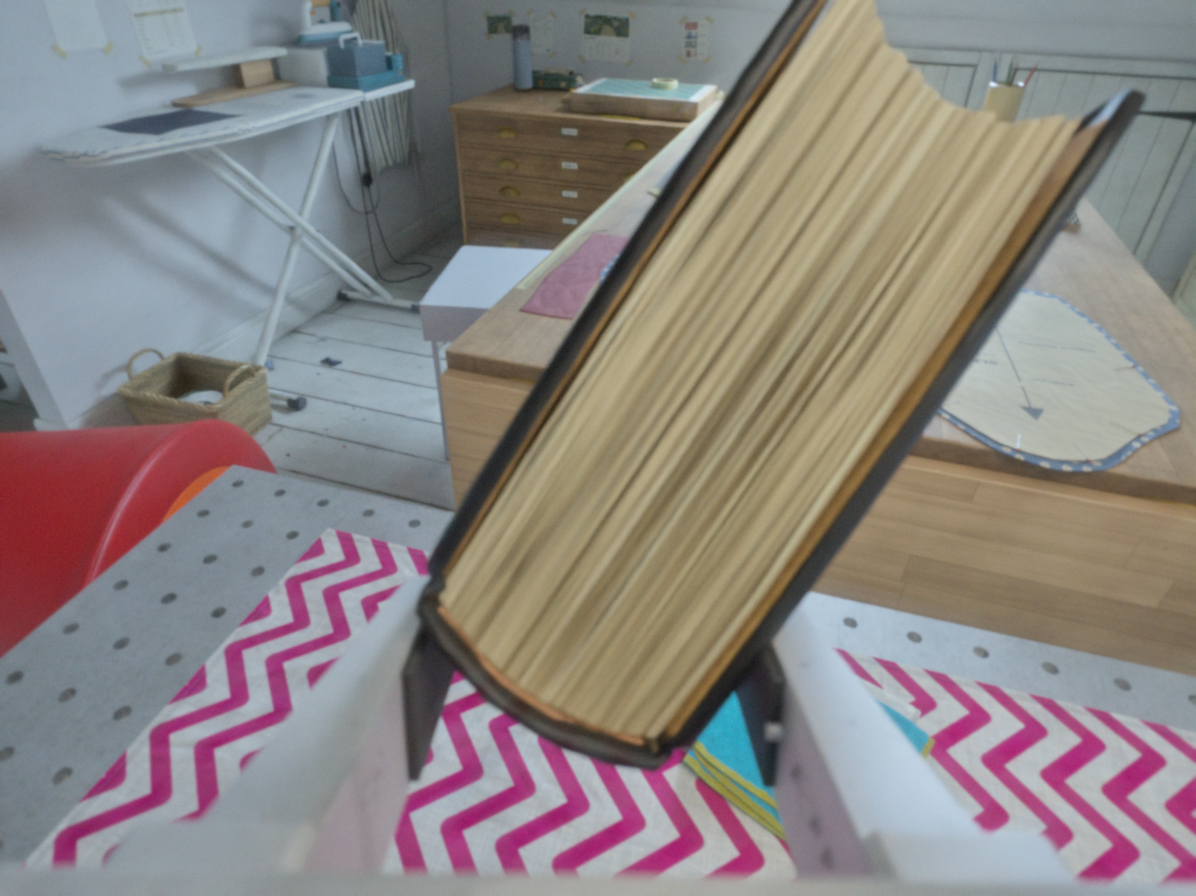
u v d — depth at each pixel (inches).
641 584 4.85
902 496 29.34
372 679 4.31
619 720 4.82
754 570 4.84
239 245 102.19
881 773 3.60
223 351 102.20
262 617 23.56
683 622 4.80
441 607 4.71
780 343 4.78
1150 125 114.48
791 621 5.06
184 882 2.23
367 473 84.47
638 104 106.07
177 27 86.41
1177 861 17.71
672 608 4.79
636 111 106.68
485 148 114.40
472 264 84.81
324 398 98.06
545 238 119.53
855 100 4.80
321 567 25.47
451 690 21.39
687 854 17.64
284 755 3.66
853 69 4.81
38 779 18.96
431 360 107.45
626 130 106.00
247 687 21.35
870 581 32.19
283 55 94.96
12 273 74.03
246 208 102.12
